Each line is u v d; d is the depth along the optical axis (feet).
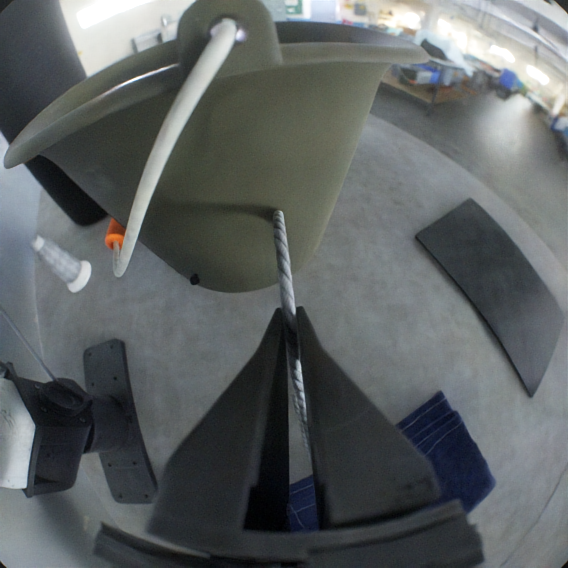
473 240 0.959
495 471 0.504
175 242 0.505
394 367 0.747
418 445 0.587
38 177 0.707
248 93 0.210
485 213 1.042
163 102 0.180
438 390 0.695
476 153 5.829
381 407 0.691
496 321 0.770
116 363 0.746
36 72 0.310
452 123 6.837
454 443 0.552
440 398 0.646
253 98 0.221
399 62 0.176
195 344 0.812
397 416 0.672
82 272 0.940
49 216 1.256
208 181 0.336
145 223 0.432
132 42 7.598
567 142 6.490
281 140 0.309
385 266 0.921
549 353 0.663
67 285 0.953
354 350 0.783
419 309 0.834
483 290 0.838
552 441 0.473
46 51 0.277
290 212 0.503
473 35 19.687
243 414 0.166
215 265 0.629
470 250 0.933
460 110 7.844
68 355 0.788
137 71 0.548
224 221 0.445
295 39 0.571
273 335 0.260
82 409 0.426
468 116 7.575
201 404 0.719
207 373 0.766
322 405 0.167
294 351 0.311
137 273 0.957
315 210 0.570
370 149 1.297
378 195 1.103
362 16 13.923
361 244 0.972
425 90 7.112
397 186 1.136
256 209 0.440
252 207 0.431
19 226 1.846
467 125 6.960
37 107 0.433
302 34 0.546
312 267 0.931
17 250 1.677
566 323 0.722
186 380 0.755
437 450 0.559
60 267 0.796
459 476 0.498
